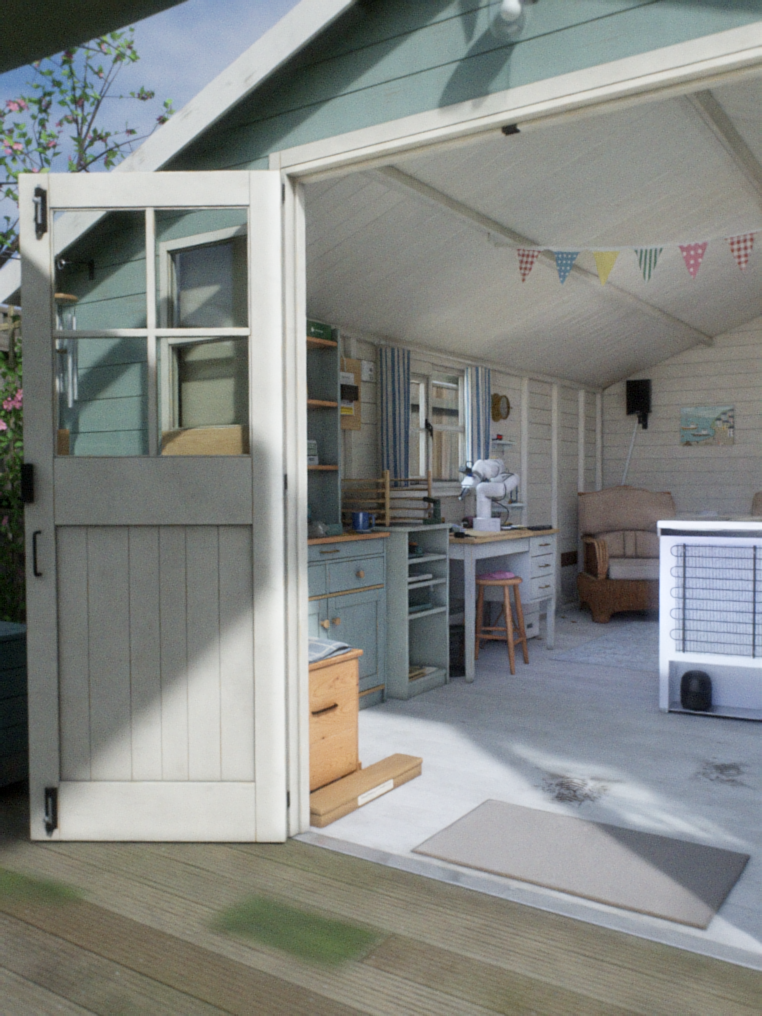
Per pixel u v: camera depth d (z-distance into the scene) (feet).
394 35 7.611
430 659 15.010
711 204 14.702
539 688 14.556
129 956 6.413
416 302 14.740
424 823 8.863
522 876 7.618
